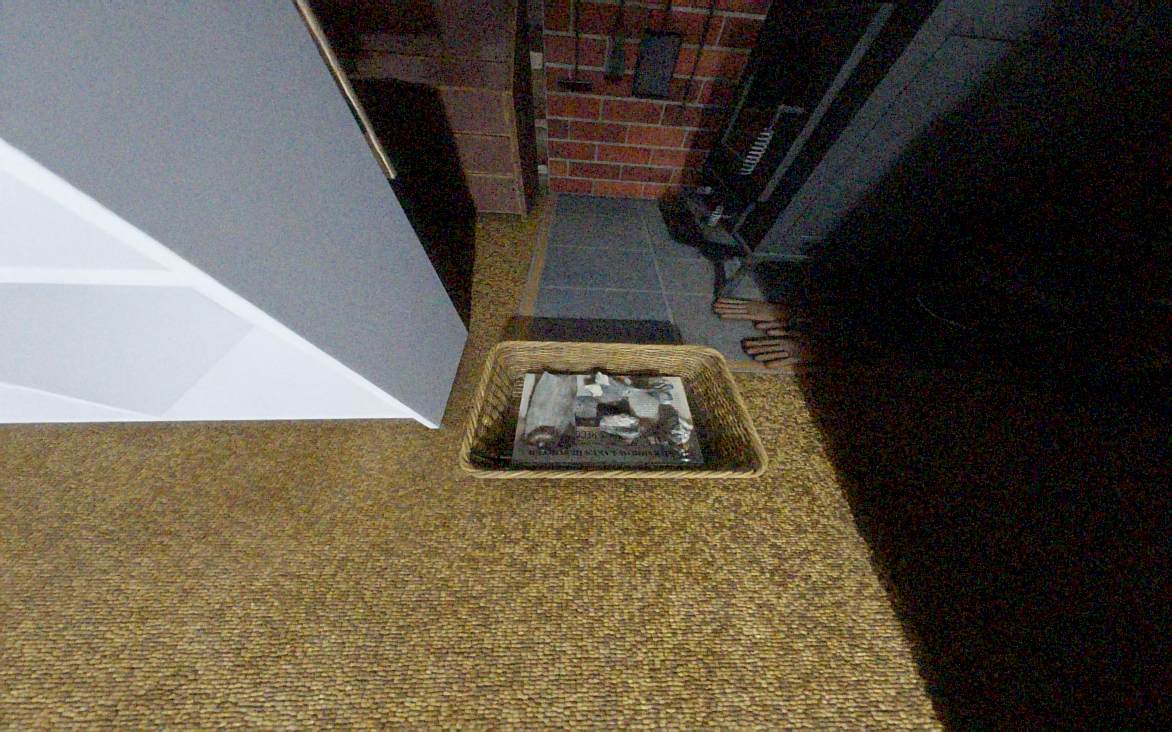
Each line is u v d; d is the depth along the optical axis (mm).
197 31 166
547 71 904
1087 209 640
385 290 344
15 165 115
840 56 444
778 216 595
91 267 176
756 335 715
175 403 412
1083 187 647
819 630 359
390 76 962
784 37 574
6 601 331
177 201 157
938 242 647
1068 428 591
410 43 893
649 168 1160
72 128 124
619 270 873
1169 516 483
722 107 987
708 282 861
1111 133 458
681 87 908
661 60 856
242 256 189
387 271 347
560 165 1153
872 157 492
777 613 367
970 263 556
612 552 399
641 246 982
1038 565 422
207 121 171
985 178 522
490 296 756
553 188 1236
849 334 741
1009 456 539
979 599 391
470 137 815
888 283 789
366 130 311
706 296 812
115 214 136
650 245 994
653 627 351
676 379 551
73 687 293
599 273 855
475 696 306
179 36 158
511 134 808
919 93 416
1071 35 362
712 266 924
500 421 484
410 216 1029
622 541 409
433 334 473
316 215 247
